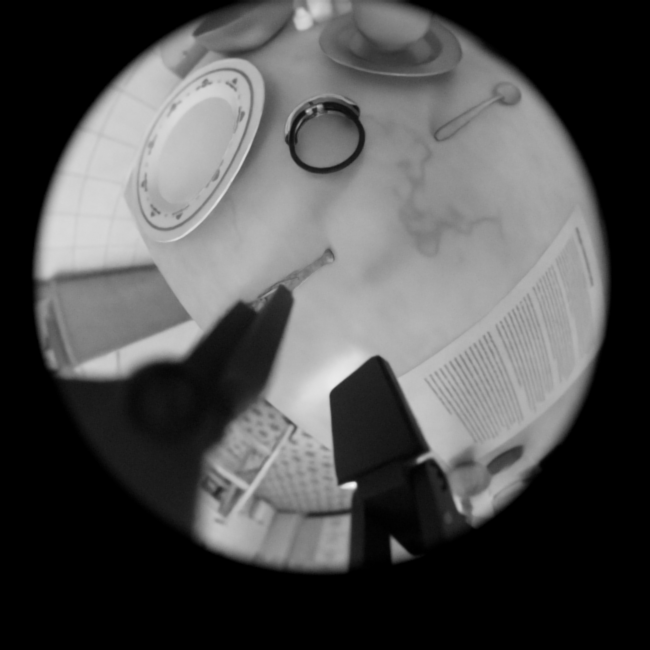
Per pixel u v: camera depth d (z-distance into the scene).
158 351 0.685
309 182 0.107
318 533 0.985
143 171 0.127
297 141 0.104
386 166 0.095
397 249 0.101
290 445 1.152
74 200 0.253
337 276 0.111
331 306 0.115
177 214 0.120
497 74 0.056
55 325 0.251
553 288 0.075
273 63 0.096
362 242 0.105
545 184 0.066
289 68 0.095
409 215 0.096
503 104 0.063
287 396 0.135
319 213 0.108
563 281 0.071
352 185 0.101
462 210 0.088
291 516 1.354
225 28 0.057
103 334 0.388
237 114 0.099
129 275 0.632
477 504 0.108
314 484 1.207
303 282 0.117
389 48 0.067
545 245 0.074
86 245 0.375
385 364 0.061
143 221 0.129
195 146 0.118
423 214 0.094
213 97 0.108
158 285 0.750
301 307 0.120
